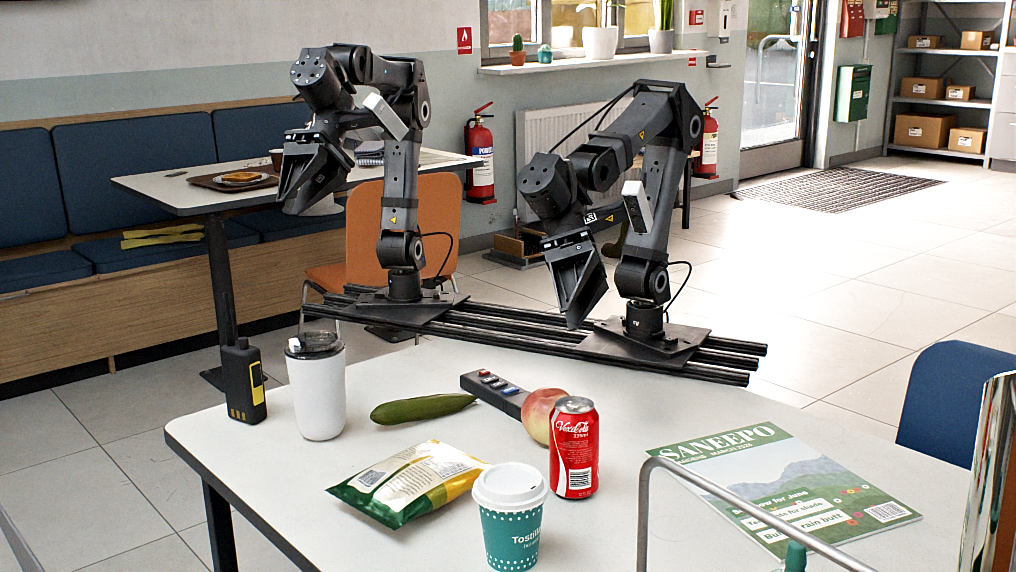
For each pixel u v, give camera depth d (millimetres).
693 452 1245
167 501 2589
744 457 1229
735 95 6162
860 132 7266
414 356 1615
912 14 7364
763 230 5318
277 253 3784
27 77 3449
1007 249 4825
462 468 1145
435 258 3001
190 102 3858
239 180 3092
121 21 3615
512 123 4991
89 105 3609
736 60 6085
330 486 1192
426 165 3420
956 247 4883
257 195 2969
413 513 1072
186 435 1341
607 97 5404
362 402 1437
